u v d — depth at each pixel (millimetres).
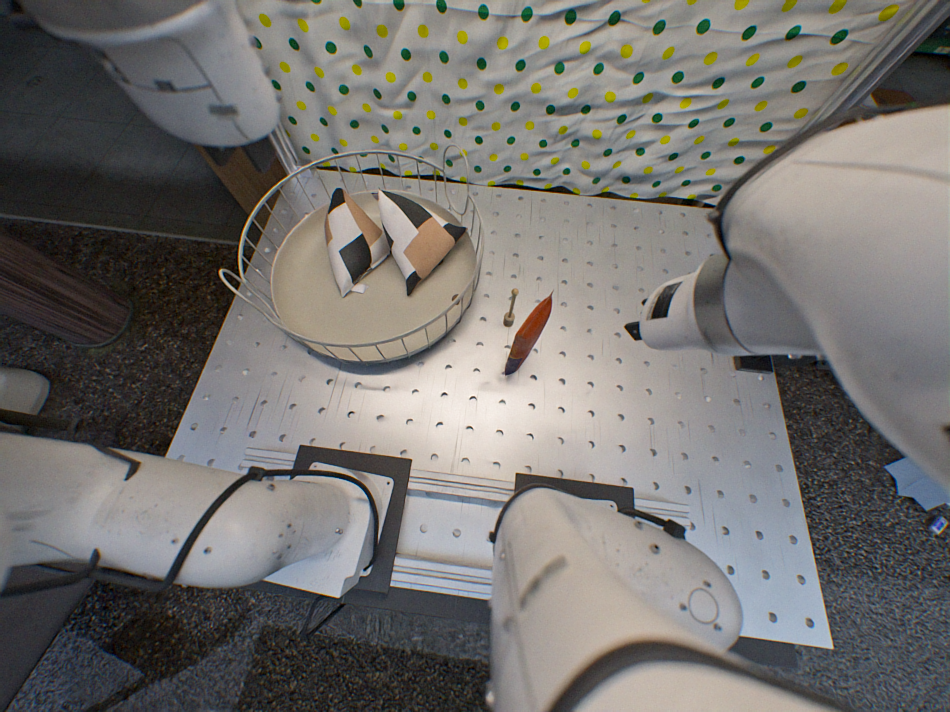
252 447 563
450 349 631
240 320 648
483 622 482
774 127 608
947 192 91
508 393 601
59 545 229
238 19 151
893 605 1093
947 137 103
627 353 631
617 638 85
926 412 106
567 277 691
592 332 651
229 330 640
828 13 472
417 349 577
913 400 108
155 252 1563
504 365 620
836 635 1063
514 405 593
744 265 197
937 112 120
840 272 112
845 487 1222
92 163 1761
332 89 632
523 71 574
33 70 2031
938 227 91
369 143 741
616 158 695
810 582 501
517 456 562
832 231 116
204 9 135
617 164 711
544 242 722
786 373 1378
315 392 598
